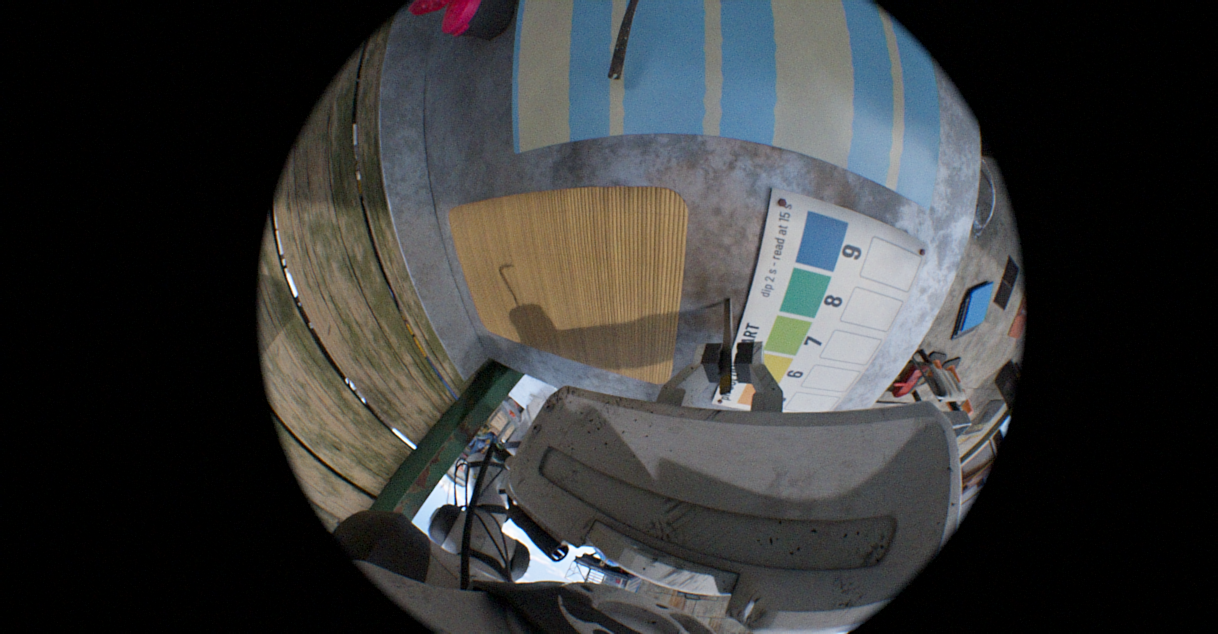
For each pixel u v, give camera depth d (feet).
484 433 6.206
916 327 0.376
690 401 0.356
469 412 1.171
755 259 0.491
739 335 0.598
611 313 0.702
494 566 0.517
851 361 0.509
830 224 0.373
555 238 0.621
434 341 1.059
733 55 0.258
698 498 0.186
